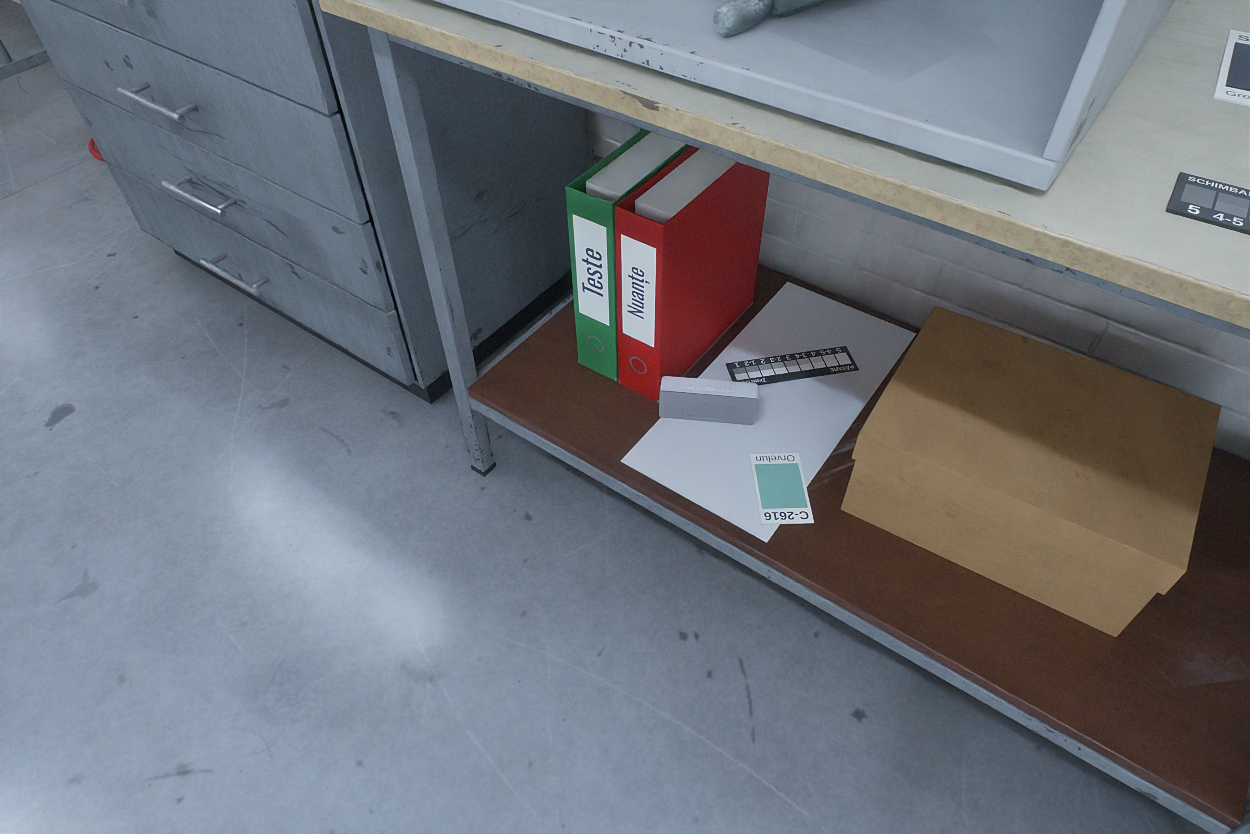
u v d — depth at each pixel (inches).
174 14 45.43
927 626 38.77
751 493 44.04
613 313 46.06
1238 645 37.97
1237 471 44.86
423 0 32.22
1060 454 37.65
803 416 47.79
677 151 44.16
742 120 25.53
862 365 50.62
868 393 48.99
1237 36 29.11
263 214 54.24
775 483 44.32
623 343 47.18
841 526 42.66
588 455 46.08
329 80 41.61
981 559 39.88
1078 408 39.58
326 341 65.23
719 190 42.94
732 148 25.80
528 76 29.11
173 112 49.52
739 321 53.66
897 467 38.77
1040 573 38.30
